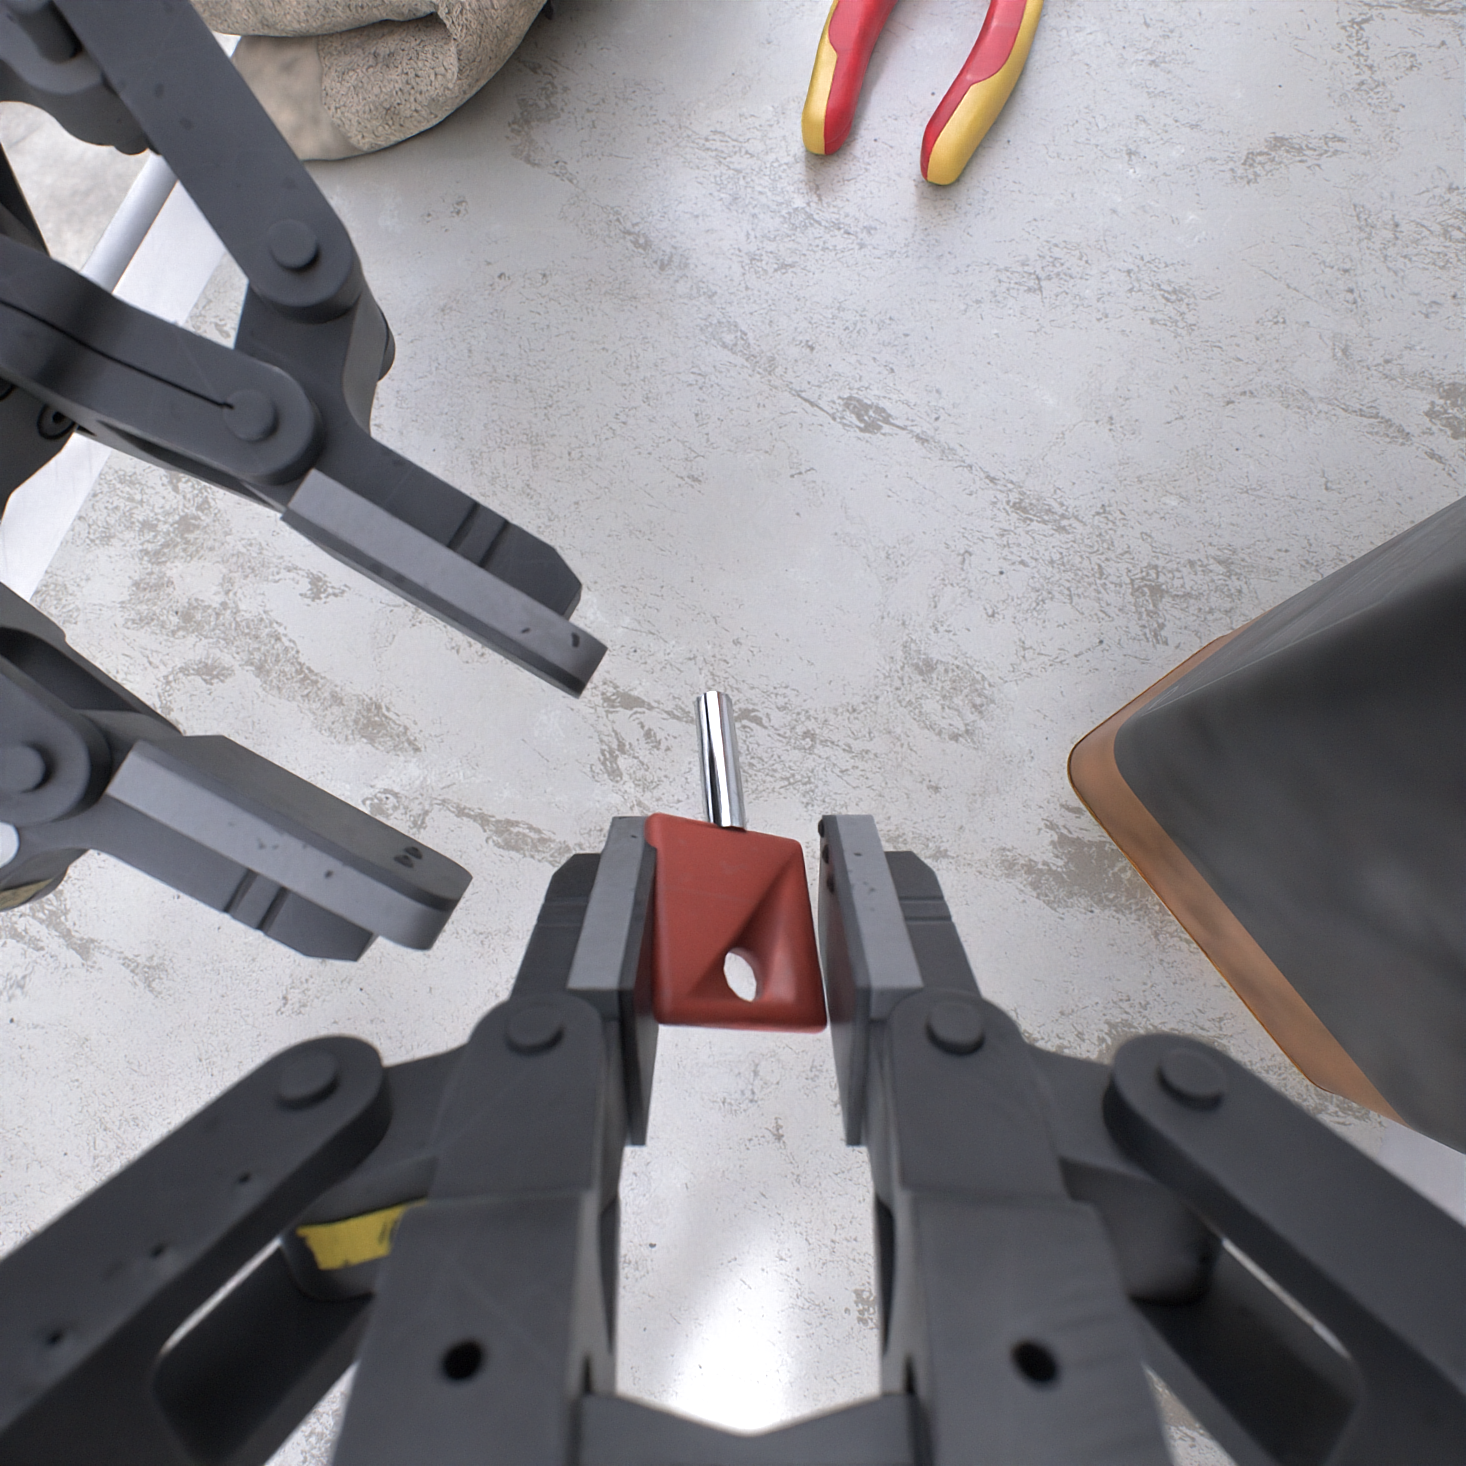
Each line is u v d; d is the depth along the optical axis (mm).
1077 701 227
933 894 102
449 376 270
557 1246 52
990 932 220
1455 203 237
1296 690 111
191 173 87
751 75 275
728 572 246
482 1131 66
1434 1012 129
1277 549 227
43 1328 52
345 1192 68
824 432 250
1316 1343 67
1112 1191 68
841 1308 210
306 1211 67
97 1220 59
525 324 270
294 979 243
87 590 275
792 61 274
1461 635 81
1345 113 246
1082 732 226
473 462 264
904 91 266
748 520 248
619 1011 83
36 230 99
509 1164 63
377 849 97
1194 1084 67
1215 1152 63
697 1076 224
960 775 228
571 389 264
